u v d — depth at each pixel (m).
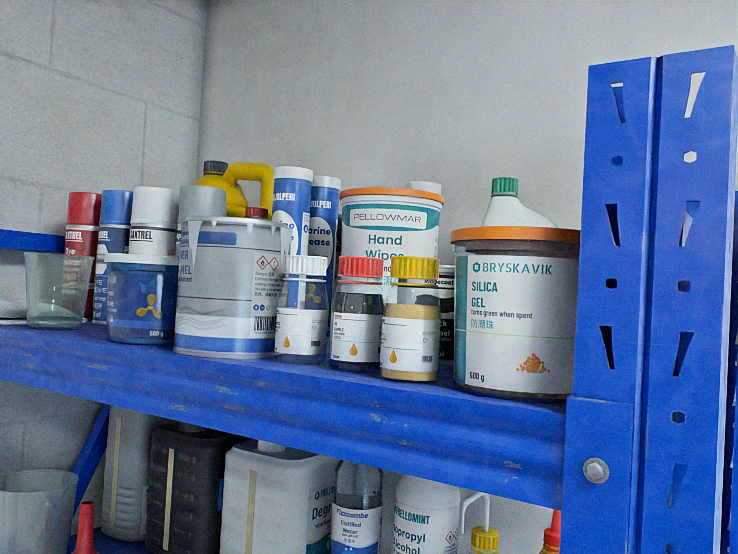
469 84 1.035
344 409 0.499
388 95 1.120
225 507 0.925
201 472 0.959
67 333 0.764
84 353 0.685
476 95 1.028
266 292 0.619
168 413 0.606
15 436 1.075
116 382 0.651
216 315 0.602
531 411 0.415
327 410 0.505
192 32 1.360
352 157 1.156
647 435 0.376
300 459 0.886
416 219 0.805
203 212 0.866
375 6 1.145
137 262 0.671
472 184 1.023
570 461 0.396
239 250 0.605
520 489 0.416
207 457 0.962
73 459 1.165
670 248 0.375
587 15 0.937
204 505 0.960
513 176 0.986
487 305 0.452
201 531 0.958
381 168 1.120
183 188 0.875
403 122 1.100
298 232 0.887
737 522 0.733
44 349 0.731
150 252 0.900
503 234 0.442
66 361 0.702
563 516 0.397
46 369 0.724
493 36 1.017
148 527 1.014
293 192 0.884
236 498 0.910
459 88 1.045
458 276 0.482
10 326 0.817
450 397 0.447
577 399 0.396
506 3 1.008
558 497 0.403
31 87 1.079
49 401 1.123
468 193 1.026
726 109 0.362
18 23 1.057
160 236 0.905
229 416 0.566
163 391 0.611
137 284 0.675
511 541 0.958
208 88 1.374
